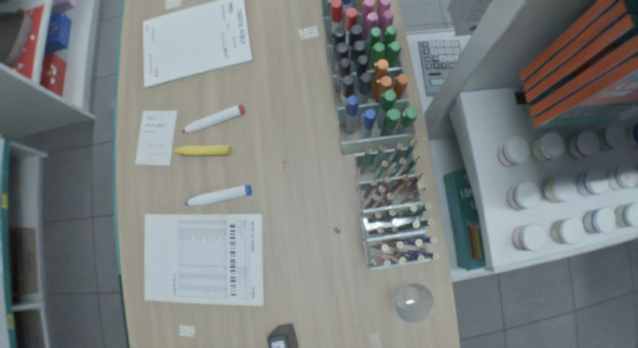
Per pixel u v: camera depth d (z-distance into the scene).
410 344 0.560
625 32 0.226
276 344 0.489
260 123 0.642
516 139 0.451
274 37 0.674
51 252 1.506
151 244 0.607
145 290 0.591
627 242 1.416
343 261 0.591
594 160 0.477
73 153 1.598
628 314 1.350
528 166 0.480
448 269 0.582
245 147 0.634
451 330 0.562
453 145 0.764
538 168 0.478
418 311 0.570
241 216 0.611
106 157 1.586
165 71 0.660
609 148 0.460
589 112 0.355
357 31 0.518
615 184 0.451
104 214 1.534
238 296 0.585
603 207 0.434
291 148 0.631
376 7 0.594
